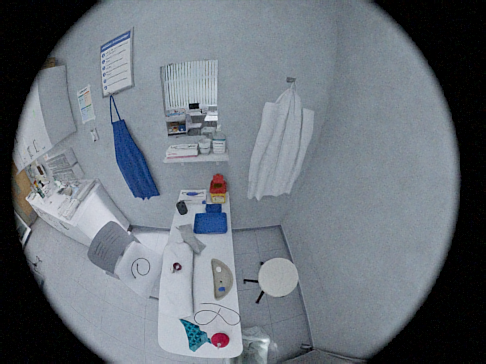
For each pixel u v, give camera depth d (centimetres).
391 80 19.4
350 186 62.2
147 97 61.7
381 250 32.6
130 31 27.1
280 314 82.2
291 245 136.5
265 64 57.6
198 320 40.0
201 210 101.5
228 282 59.8
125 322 47.8
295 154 88.9
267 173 98.9
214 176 101.3
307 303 80.4
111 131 69.0
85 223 67.3
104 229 66.8
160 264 87.1
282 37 44.9
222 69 58.7
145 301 78.7
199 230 86.8
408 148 21.8
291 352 42.0
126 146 72.3
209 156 81.7
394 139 29.0
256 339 43.5
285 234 155.3
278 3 26.9
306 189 114.2
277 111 70.3
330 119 74.4
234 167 104.0
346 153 64.4
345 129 62.1
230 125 82.3
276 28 40.8
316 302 69.2
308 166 109.8
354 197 58.5
